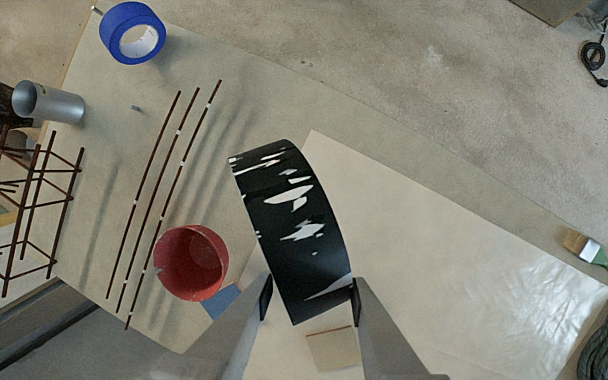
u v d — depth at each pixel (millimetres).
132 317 537
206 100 485
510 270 473
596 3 984
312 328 508
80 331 933
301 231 135
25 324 804
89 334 944
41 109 409
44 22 1205
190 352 88
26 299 761
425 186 473
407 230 481
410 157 471
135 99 494
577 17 1030
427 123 1132
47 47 1216
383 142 472
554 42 1051
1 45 1235
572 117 1076
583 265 463
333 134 476
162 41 465
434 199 473
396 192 477
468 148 1128
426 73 1113
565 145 1090
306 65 1145
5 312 691
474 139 1123
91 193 518
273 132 482
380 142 472
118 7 368
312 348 502
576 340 476
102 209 519
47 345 806
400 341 99
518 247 468
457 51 1093
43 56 1222
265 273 165
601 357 445
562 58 1055
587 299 466
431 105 1124
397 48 1112
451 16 1080
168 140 496
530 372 489
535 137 1099
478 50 1085
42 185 526
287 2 1124
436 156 467
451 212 472
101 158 509
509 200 464
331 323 504
